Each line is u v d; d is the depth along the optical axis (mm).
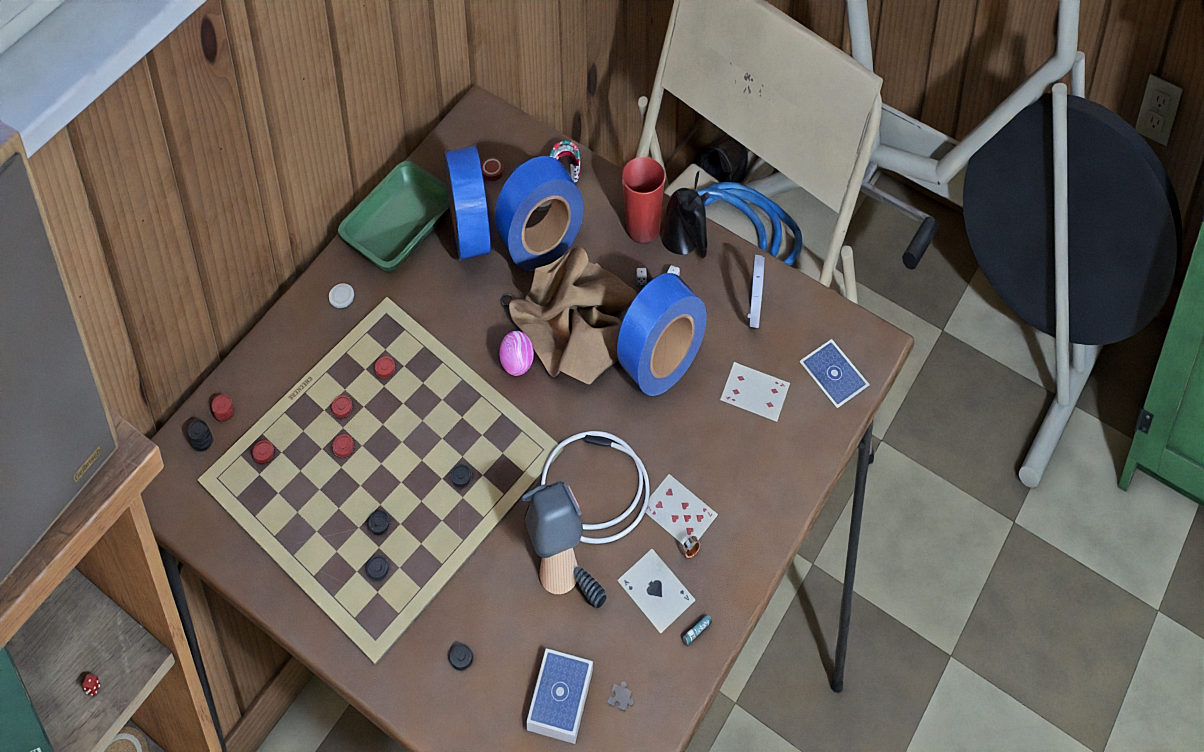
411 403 2018
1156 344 3072
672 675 1776
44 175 1713
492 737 1730
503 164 2296
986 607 2709
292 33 2014
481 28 2426
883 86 3258
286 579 1859
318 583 1852
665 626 1815
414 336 2088
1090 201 2677
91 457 1561
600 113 2910
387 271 2160
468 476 1939
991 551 2779
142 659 1842
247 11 1931
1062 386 2896
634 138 3085
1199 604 2708
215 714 2289
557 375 2049
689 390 2031
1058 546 2785
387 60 2228
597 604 1815
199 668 2204
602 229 2212
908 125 2936
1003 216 2824
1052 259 2798
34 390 1453
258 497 1929
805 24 3304
